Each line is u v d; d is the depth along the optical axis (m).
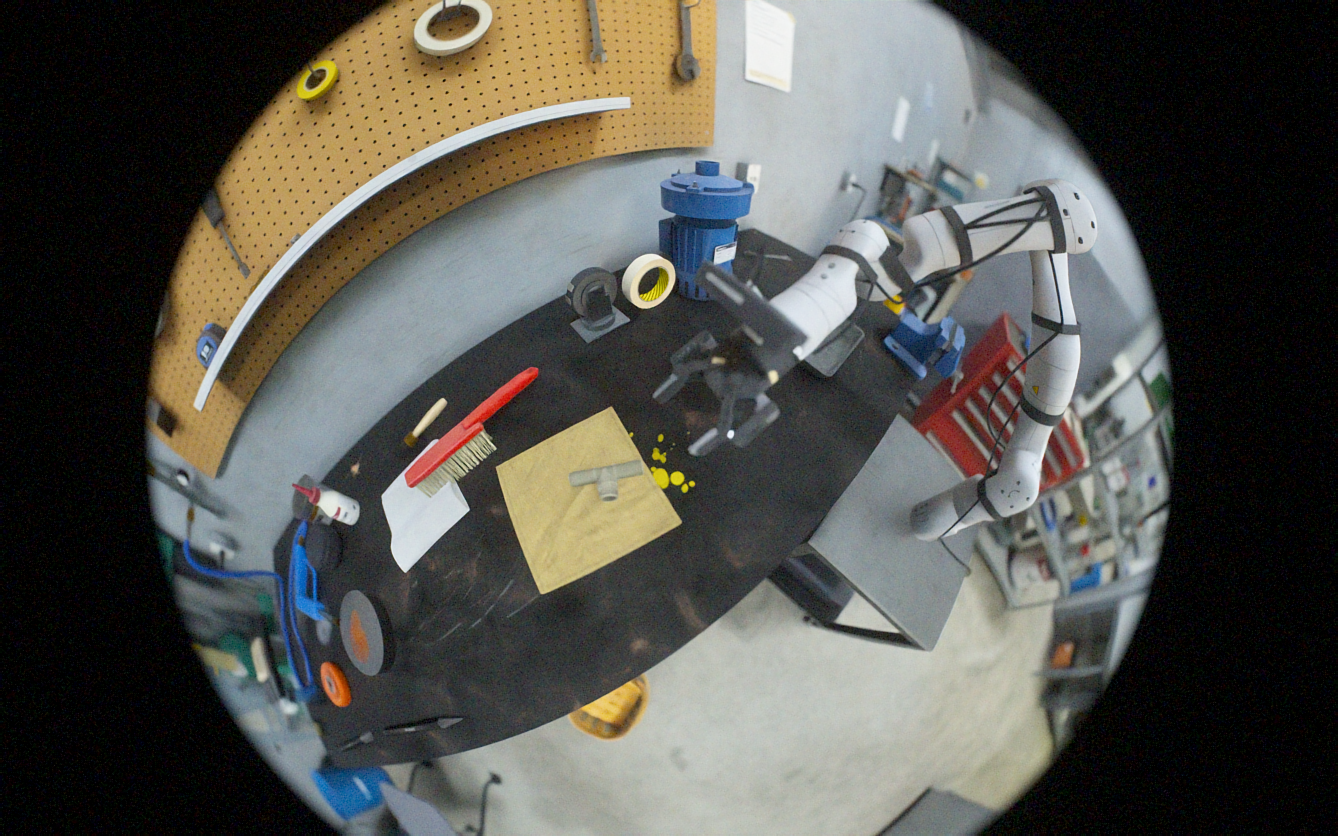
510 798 0.479
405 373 0.464
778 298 0.274
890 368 0.485
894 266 0.216
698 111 0.362
